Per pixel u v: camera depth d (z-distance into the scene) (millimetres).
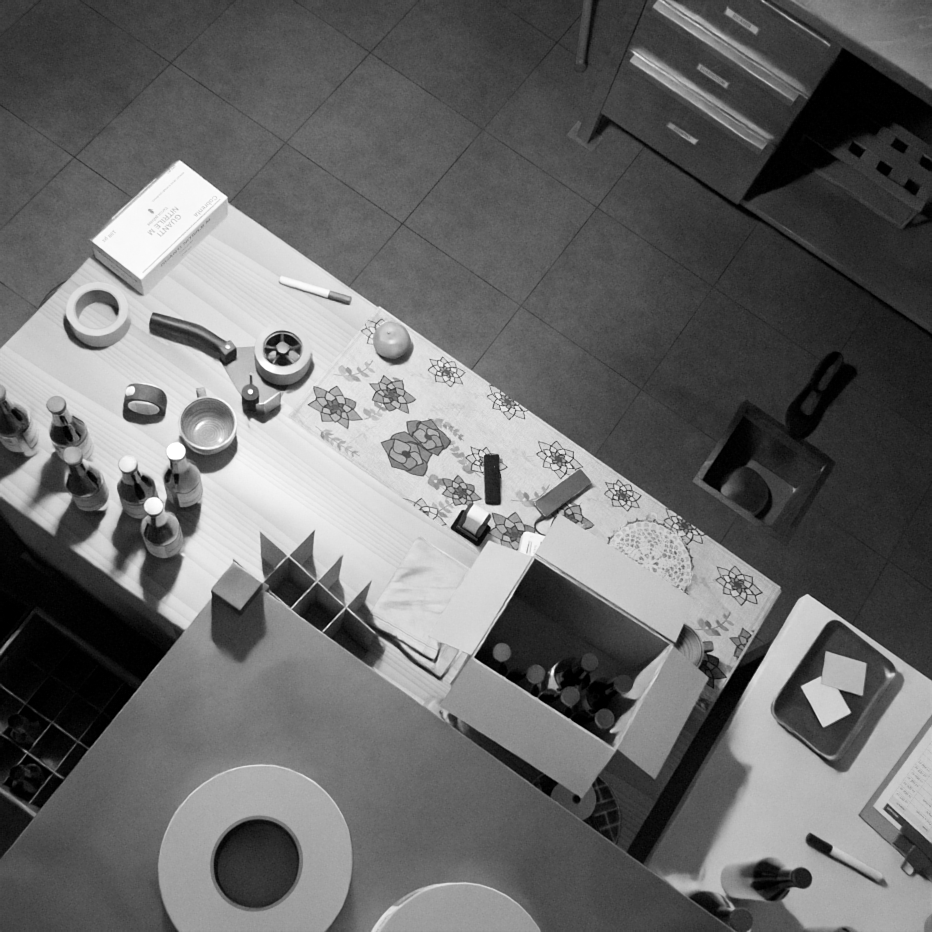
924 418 3385
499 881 1184
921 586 3215
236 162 3310
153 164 3269
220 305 2240
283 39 3465
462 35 3567
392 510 2162
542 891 1187
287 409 2194
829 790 2068
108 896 1125
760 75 2865
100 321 2193
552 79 3566
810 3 2636
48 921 1110
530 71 3563
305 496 2145
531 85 3547
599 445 3203
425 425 2225
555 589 1994
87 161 3241
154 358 2186
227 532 2102
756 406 3315
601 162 3497
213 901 1063
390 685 1230
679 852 1994
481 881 1181
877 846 2049
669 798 2446
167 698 1191
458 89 3503
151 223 2201
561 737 1849
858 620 3155
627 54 3093
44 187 3196
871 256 3318
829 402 3355
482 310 3280
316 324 2258
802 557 3188
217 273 2260
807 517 3229
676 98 3076
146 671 2831
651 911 1197
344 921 1150
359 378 2235
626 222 3444
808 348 3401
